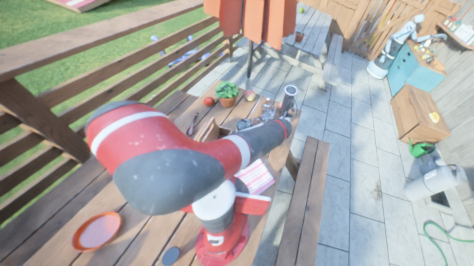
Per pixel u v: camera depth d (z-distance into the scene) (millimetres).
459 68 2809
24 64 733
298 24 2665
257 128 476
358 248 1548
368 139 2519
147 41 2363
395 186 2126
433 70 2927
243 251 760
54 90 886
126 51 2137
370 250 1569
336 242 1522
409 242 1731
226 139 377
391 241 1681
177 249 641
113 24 1052
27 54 765
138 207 238
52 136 924
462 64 2781
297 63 2614
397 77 3518
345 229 1616
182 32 1555
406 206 1991
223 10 1268
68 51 846
